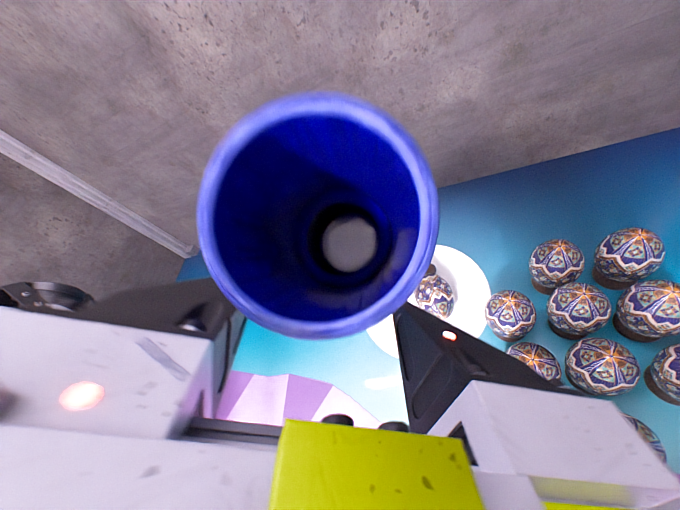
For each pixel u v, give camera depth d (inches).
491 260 18.32
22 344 1.98
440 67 15.60
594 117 17.11
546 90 16.08
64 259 25.71
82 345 2.08
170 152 22.80
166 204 28.82
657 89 15.48
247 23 14.72
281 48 15.56
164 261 34.00
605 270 13.57
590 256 15.89
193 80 17.57
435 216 2.64
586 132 17.97
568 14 13.17
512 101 16.78
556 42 14.13
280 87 17.42
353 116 2.73
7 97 19.91
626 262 12.56
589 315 11.97
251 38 15.29
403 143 2.64
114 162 24.39
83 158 24.34
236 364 23.81
